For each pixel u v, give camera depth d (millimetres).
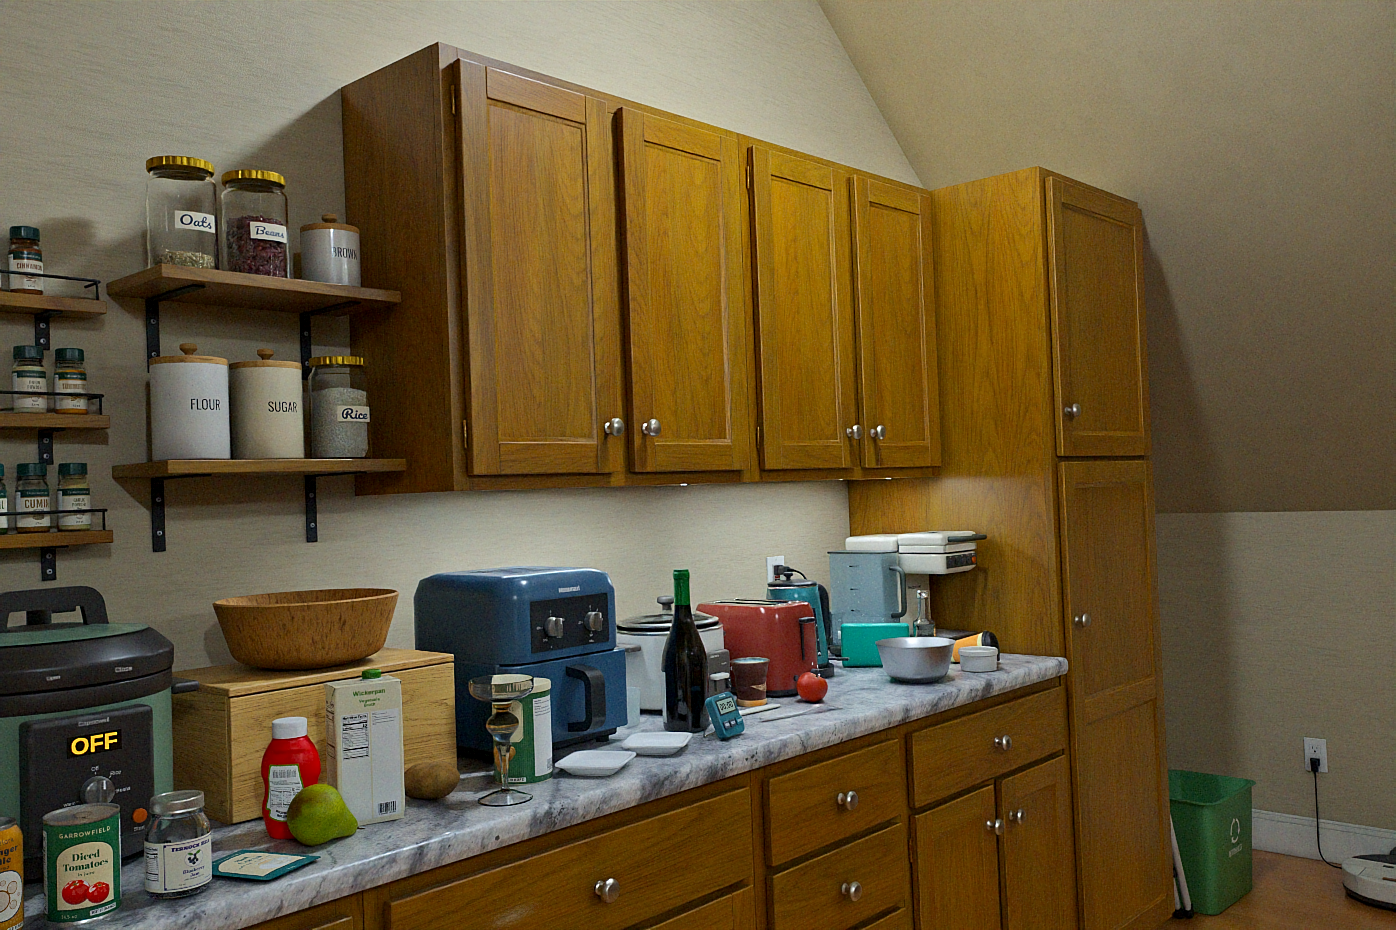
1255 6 2864
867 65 3455
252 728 1689
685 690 2168
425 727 1900
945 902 2479
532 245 2131
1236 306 3597
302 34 2174
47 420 1766
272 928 1416
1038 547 2974
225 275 1835
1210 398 3942
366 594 2004
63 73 1870
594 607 2078
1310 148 3094
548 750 1859
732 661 2433
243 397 1910
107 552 1885
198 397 1822
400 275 2101
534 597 1983
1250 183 3246
